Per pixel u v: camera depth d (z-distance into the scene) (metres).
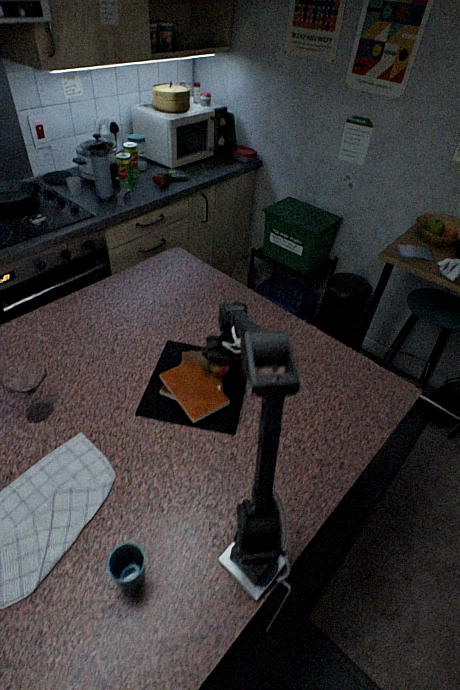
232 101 2.377
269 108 2.238
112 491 1.065
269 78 2.155
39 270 1.671
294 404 1.316
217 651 0.829
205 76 2.420
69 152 2.130
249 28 2.097
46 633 0.835
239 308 1.105
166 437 1.196
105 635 0.838
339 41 1.843
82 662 0.804
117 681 0.786
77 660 0.805
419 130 1.799
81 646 0.822
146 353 1.447
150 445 1.173
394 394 1.373
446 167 1.798
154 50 1.952
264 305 1.695
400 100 1.792
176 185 2.085
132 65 2.156
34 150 1.991
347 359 1.485
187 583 0.917
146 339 1.501
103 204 1.875
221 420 1.249
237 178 2.397
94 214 1.784
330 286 2.228
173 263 1.892
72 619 0.855
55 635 0.833
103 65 1.763
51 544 0.955
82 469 1.101
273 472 0.775
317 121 2.092
